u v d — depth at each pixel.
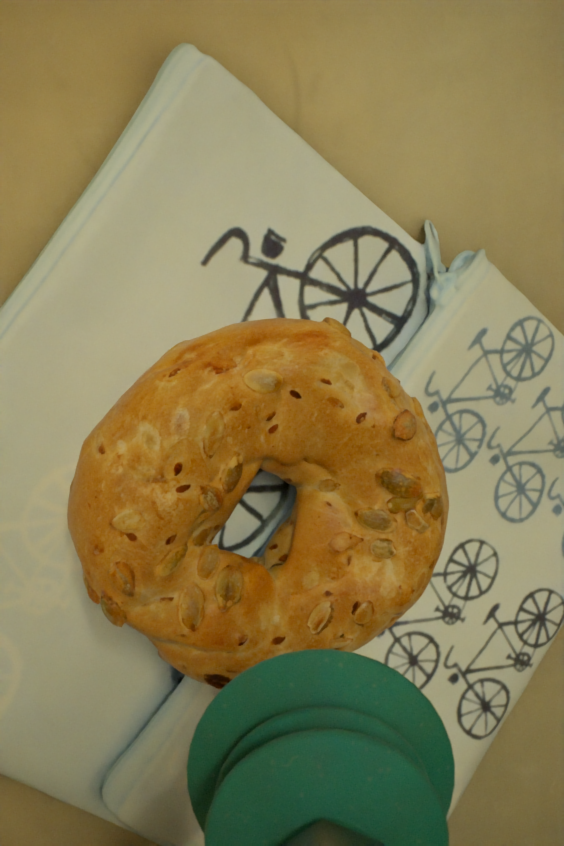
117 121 0.203
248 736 0.093
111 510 0.179
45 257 0.193
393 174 0.232
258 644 0.195
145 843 0.236
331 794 0.085
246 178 0.208
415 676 0.244
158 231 0.201
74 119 0.199
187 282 0.205
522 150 0.247
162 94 0.197
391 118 0.229
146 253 0.200
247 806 0.087
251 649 0.194
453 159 0.239
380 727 0.093
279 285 0.216
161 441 0.178
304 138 0.221
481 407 0.235
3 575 0.198
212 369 0.183
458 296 0.224
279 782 0.086
